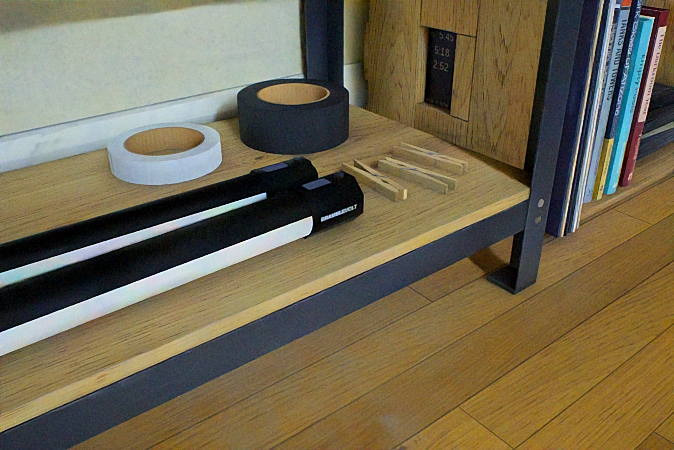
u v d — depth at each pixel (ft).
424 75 2.671
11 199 1.894
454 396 1.707
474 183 1.983
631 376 1.771
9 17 1.987
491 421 1.627
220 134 2.379
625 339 1.916
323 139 2.205
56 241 1.477
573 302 2.088
